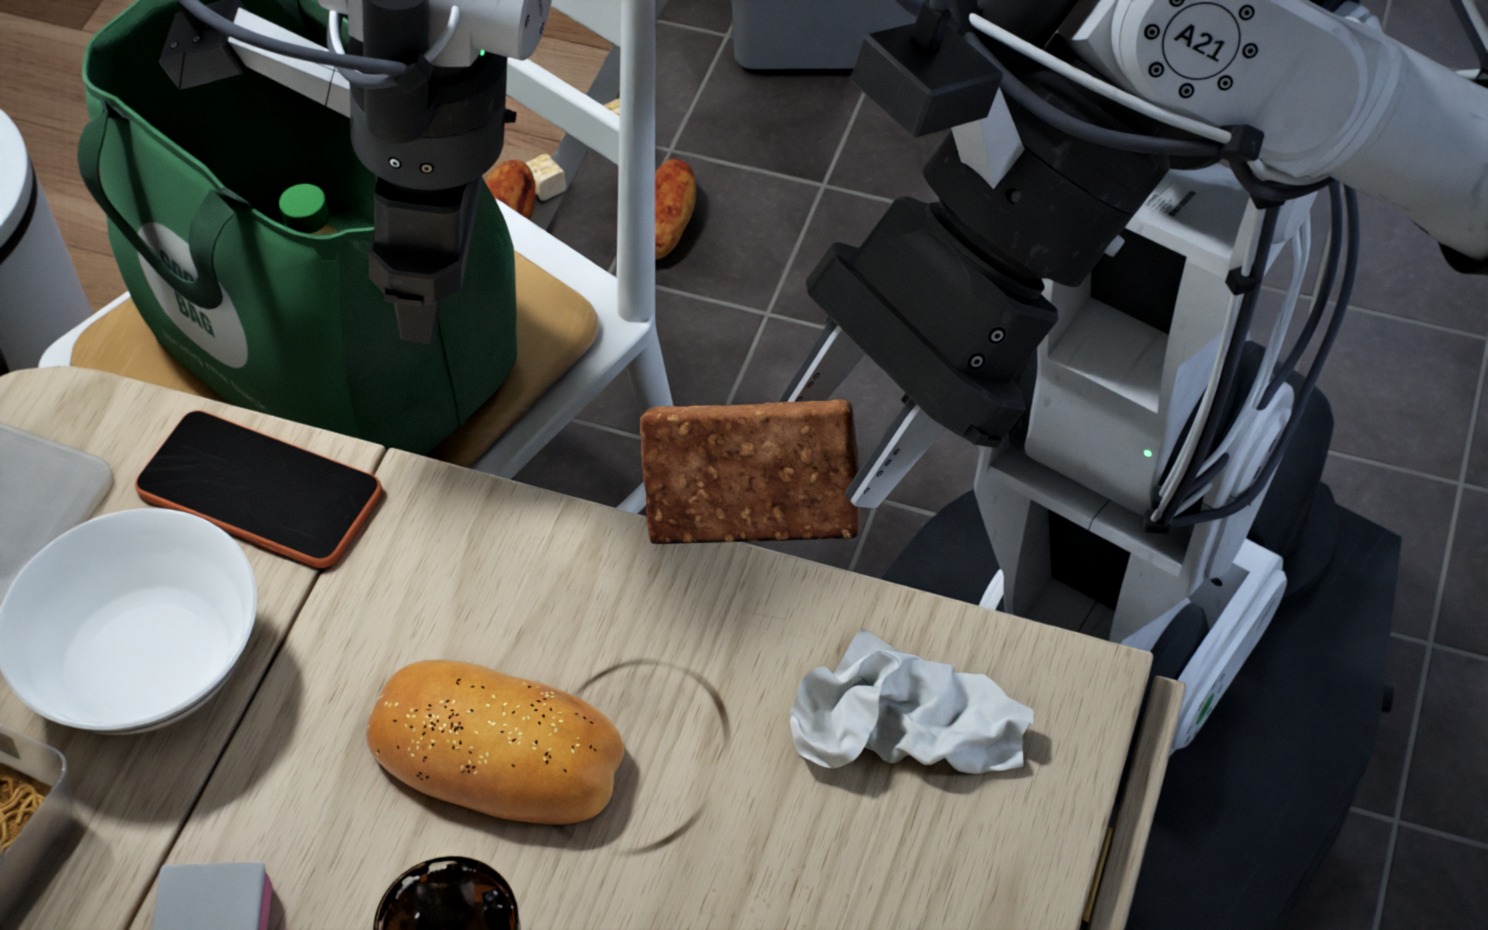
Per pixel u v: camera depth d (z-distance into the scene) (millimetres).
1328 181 1015
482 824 1256
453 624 1336
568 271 1896
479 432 1774
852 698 1263
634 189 1750
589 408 2376
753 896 1225
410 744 1245
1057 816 1248
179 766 1284
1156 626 1744
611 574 1353
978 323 971
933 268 986
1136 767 1290
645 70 1663
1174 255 1391
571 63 2688
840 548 2259
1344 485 2286
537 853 1244
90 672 1311
